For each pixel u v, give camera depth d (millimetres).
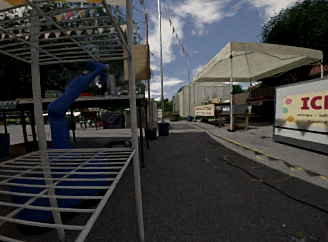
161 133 2276
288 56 3044
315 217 383
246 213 480
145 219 488
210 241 379
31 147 1079
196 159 1117
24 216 375
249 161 1000
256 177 748
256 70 4321
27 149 947
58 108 569
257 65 4015
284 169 806
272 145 1384
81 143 840
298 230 354
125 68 1974
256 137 1838
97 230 432
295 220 399
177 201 591
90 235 409
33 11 309
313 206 440
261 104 3822
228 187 675
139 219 375
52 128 572
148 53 1938
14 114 5937
